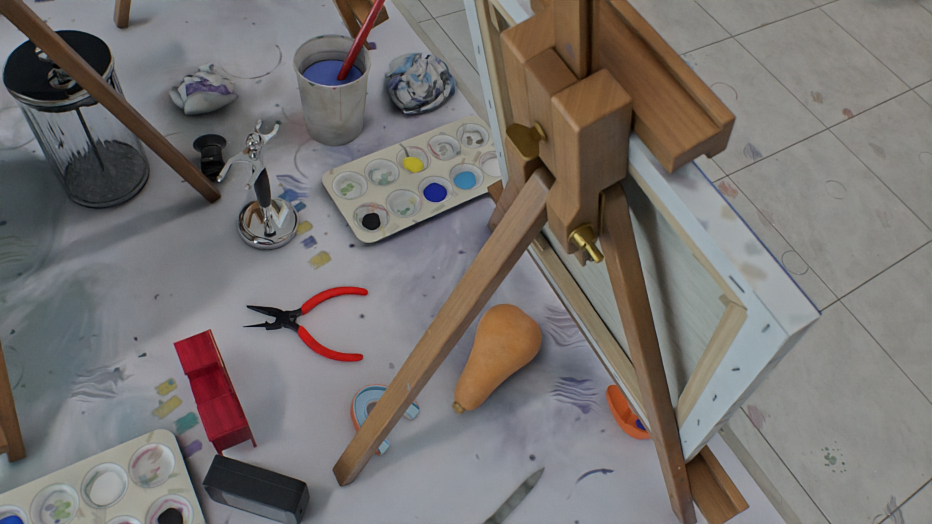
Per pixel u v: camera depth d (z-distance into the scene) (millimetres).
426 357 522
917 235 1950
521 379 757
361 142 907
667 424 551
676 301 460
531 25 338
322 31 1011
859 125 2171
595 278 635
